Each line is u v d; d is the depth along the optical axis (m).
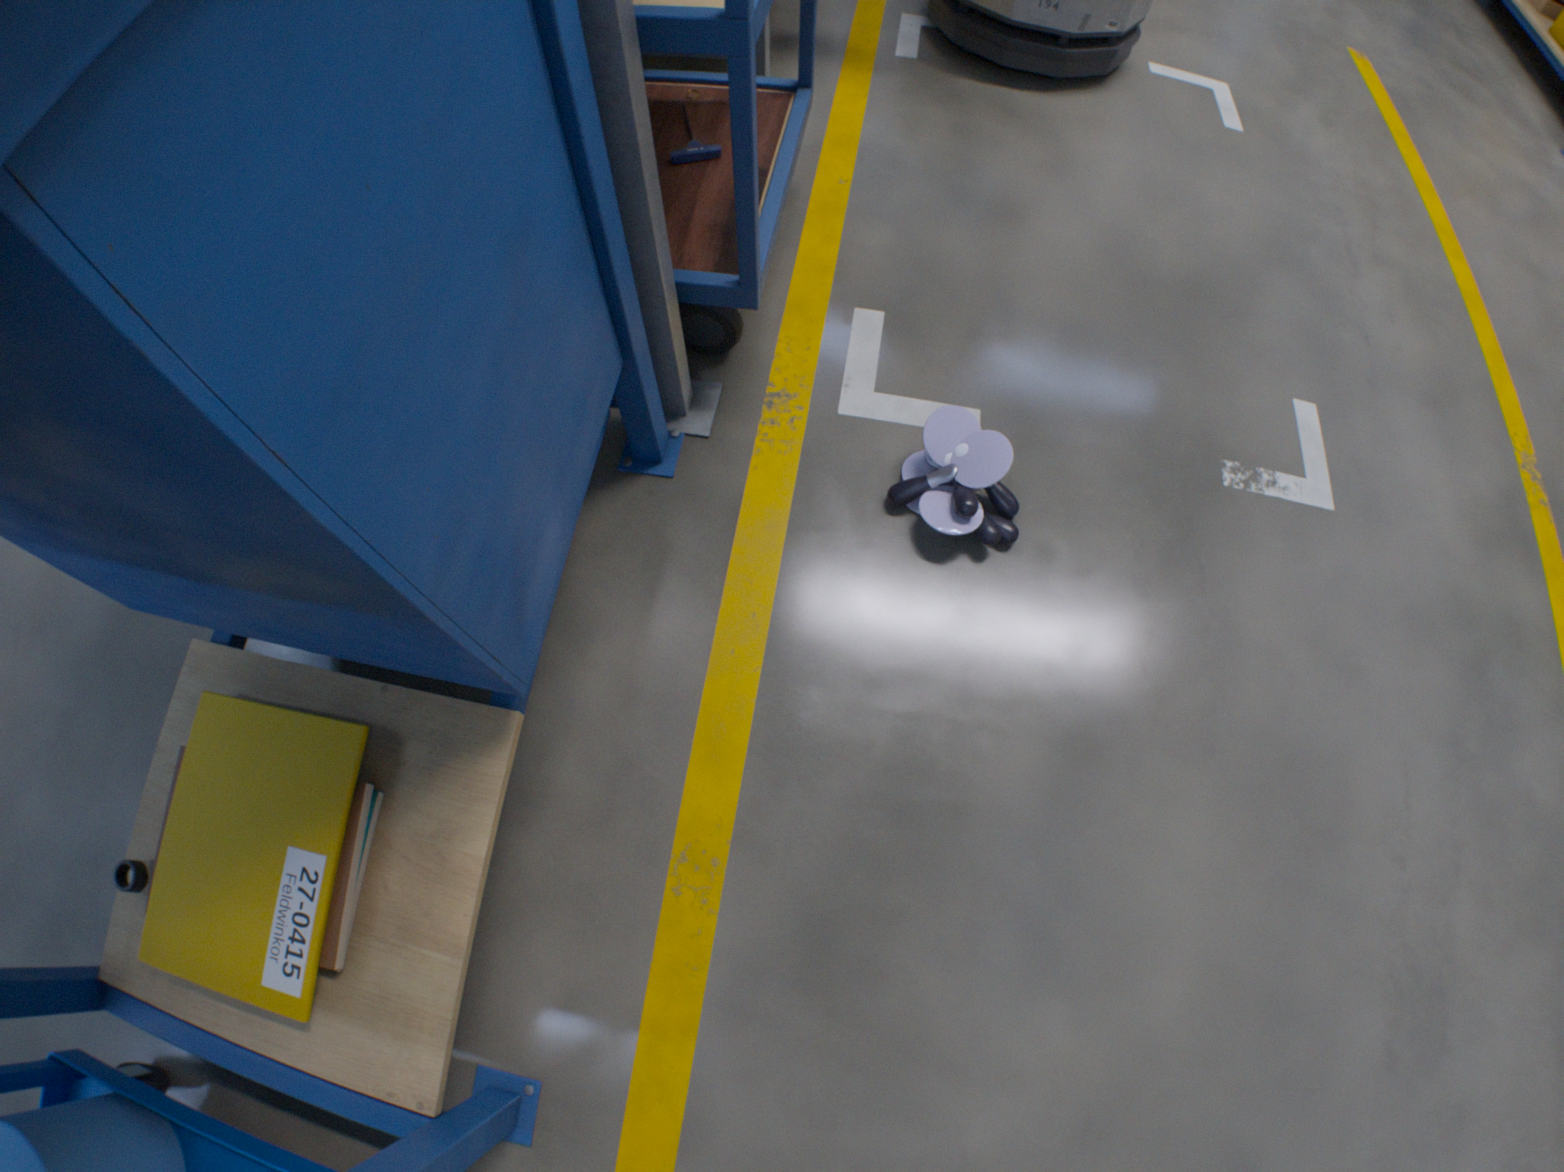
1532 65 1.902
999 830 0.938
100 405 0.283
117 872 0.676
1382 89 1.649
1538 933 0.866
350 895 0.707
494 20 0.428
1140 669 1.016
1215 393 1.193
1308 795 0.952
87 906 0.849
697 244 1.015
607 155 0.655
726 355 1.189
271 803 0.716
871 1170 0.787
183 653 0.994
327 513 0.388
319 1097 0.661
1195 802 0.950
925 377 1.181
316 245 0.330
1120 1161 0.786
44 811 0.893
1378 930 0.881
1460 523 1.121
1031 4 1.311
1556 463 1.185
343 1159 0.761
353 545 0.419
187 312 0.259
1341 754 0.973
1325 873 0.912
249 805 0.714
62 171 0.182
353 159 0.339
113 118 0.194
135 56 0.193
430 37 0.369
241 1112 0.770
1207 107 1.516
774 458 1.121
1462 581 1.079
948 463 1.058
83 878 0.863
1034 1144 0.797
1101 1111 0.810
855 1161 0.791
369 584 0.474
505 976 0.860
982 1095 0.820
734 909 0.899
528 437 0.654
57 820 0.890
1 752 0.921
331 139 0.317
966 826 0.939
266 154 0.278
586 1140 0.792
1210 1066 0.826
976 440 1.039
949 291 1.250
